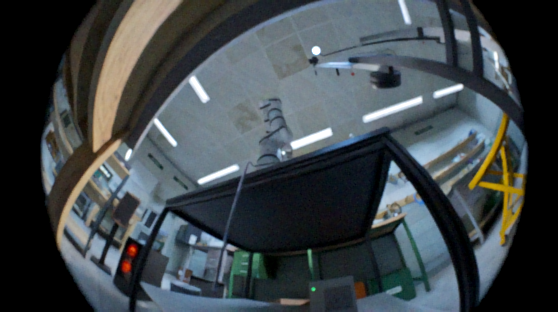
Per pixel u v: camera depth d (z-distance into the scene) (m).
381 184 0.470
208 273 1.891
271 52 1.732
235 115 2.424
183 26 0.102
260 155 0.651
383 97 2.092
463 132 1.322
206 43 0.144
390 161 0.388
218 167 3.328
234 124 2.547
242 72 1.923
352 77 1.930
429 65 0.157
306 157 0.439
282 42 1.631
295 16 1.356
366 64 0.443
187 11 0.079
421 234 1.041
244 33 0.145
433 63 0.142
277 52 1.734
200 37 0.135
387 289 0.621
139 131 0.235
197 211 0.728
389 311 0.216
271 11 0.122
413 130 2.278
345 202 0.620
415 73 1.644
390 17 1.089
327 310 0.391
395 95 2.027
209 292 0.905
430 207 0.175
